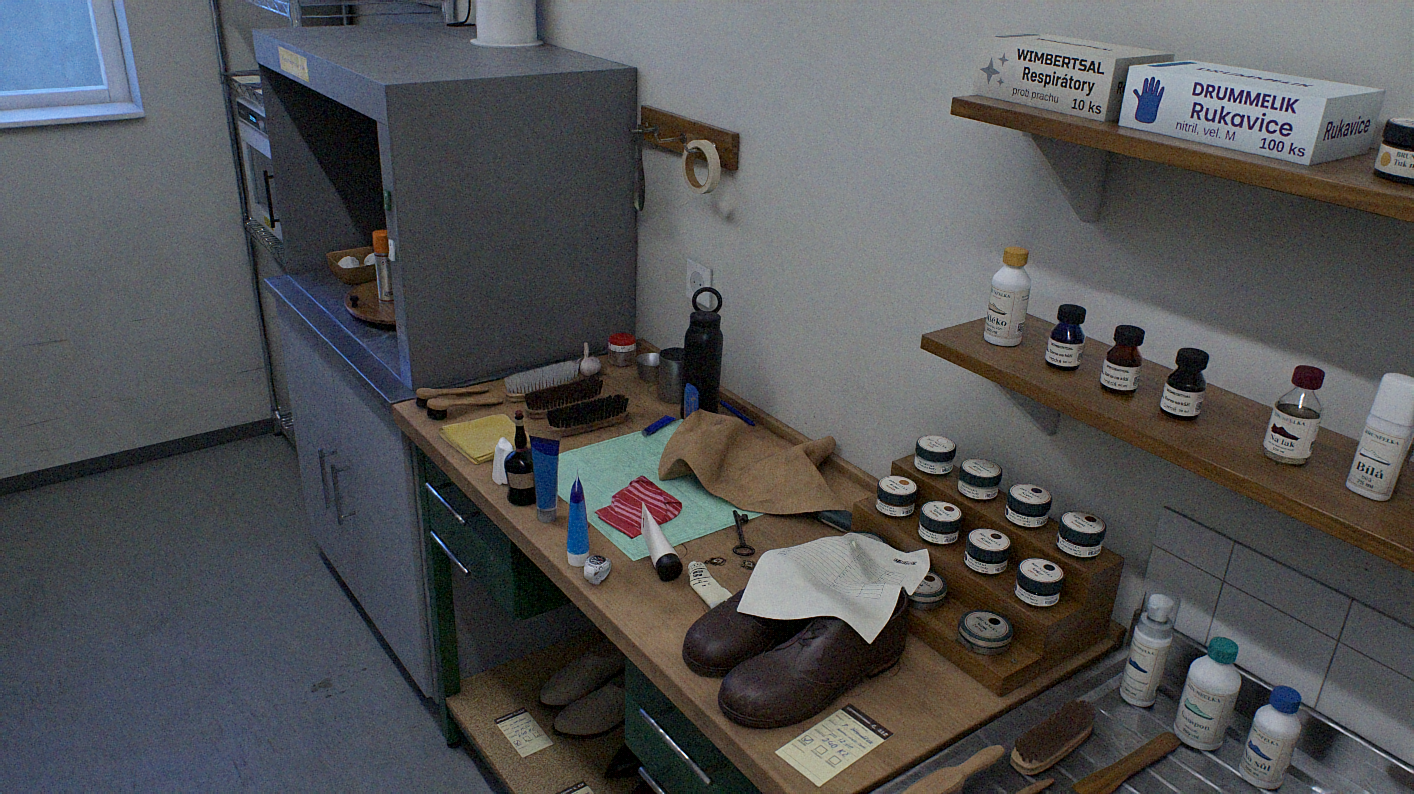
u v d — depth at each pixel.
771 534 1.803
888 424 1.895
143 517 3.401
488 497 1.878
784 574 1.510
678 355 2.277
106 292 3.449
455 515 1.994
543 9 2.541
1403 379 1.079
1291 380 1.169
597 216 2.348
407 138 2.037
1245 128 1.113
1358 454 1.123
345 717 2.629
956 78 1.602
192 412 3.749
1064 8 1.431
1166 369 1.417
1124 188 1.419
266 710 2.641
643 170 2.243
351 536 2.785
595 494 1.897
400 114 2.012
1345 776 1.339
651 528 1.709
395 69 2.134
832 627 1.423
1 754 2.480
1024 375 1.382
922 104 1.667
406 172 2.060
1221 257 1.333
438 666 2.452
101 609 2.975
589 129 2.258
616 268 2.428
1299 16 1.197
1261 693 1.407
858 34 1.742
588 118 2.247
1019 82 1.326
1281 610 1.366
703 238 2.224
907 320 1.799
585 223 2.336
